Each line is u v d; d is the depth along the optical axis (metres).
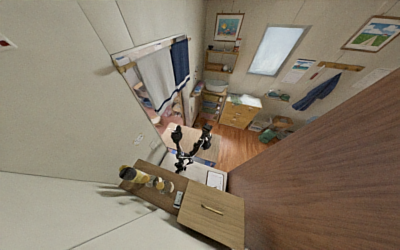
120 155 0.620
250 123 2.464
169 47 0.720
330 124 0.287
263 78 1.774
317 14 1.062
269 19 1.220
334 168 0.251
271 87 1.845
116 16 0.399
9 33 0.216
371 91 0.218
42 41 0.259
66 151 0.370
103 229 0.214
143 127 0.757
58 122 0.330
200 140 0.962
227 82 1.990
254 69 1.767
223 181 1.052
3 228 0.133
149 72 0.601
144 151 0.855
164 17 0.649
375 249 0.163
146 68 0.568
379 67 1.178
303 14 1.098
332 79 1.381
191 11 0.961
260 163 0.593
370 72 1.242
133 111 0.623
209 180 1.060
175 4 0.714
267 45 1.461
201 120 2.818
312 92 1.565
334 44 1.182
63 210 0.218
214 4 1.282
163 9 0.621
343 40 1.132
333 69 1.357
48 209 0.202
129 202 0.437
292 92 1.783
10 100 0.240
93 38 0.354
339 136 0.258
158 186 0.414
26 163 0.290
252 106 1.908
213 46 1.567
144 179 0.432
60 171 0.369
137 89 2.564
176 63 0.875
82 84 0.361
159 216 0.425
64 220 0.193
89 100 0.395
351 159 0.225
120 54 0.453
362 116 0.224
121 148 0.613
